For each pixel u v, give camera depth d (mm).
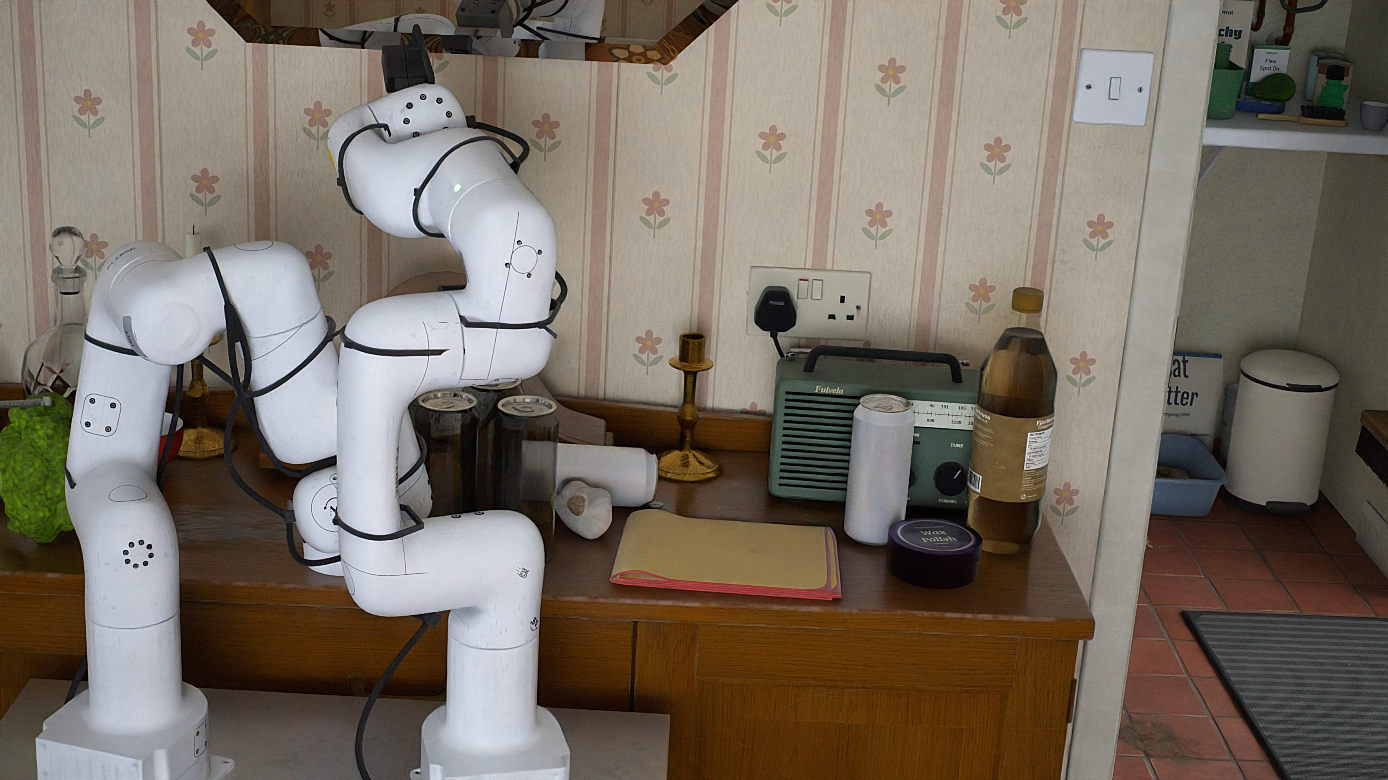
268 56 2277
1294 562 4303
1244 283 4892
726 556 2084
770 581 2031
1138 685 3711
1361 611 4083
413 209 1648
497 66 2285
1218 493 4672
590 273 2368
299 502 1748
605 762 1869
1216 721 3593
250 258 1652
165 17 2261
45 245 2347
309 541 1755
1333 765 3452
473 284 1601
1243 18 4438
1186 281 4888
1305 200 4825
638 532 2112
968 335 2401
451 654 1720
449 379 1604
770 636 2023
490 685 1709
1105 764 2583
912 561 2053
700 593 2015
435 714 1785
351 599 1987
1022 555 2152
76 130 2302
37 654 2026
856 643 2027
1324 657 3855
